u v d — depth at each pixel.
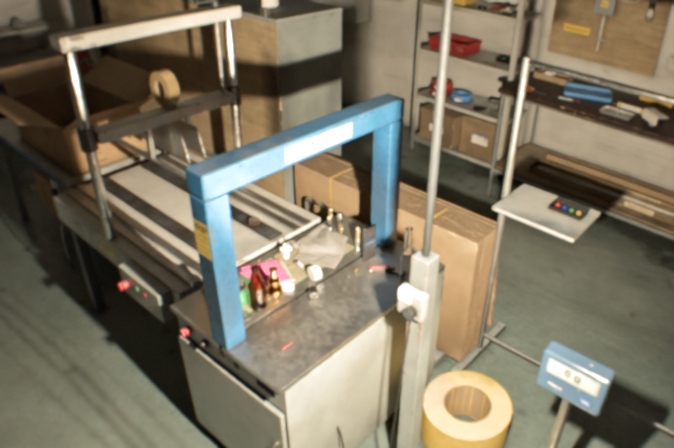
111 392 2.560
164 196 2.732
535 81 4.083
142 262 2.276
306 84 2.952
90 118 2.688
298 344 1.924
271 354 1.876
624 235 3.996
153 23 2.160
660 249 3.867
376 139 2.216
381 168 2.261
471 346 2.848
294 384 1.797
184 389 2.610
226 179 1.604
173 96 2.329
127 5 3.412
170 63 3.350
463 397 2.526
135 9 3.371
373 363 2.173
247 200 2.719
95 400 2.513
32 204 3.909
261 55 2.800
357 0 5.003
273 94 2.859
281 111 2.879
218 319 1.821
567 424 2.566
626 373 2.855
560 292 3.401
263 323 2.001
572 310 3.263
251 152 1.678
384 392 2.347
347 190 2.821
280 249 2.330
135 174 2.908
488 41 4.574
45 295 3.097
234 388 1.970
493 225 2.573
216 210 1.616
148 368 2.702
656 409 2.659
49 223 3.716
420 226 2.605
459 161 4.863
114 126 2.223
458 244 2.504
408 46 5.085
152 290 2.144
